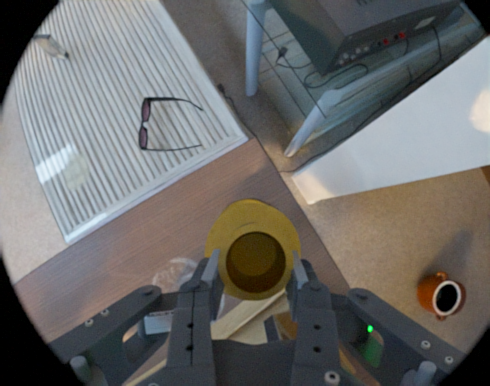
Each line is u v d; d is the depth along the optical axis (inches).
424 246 41.25
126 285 11.42
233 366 2.36
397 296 39.58
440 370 2.07
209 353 2.26
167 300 3.70
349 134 43.13
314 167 29.15
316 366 2.12
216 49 43.55
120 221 11.86
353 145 19.00
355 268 39.74
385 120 14.26
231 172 12.67
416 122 12.16
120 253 11.63
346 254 39.97
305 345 2.40
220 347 2.64
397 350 2.67
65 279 11.17
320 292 3.74
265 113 42.44
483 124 8.75
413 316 39.26
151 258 11.72
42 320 10.65
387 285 39.73
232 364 2.38
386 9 16.46
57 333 10.65
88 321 2.70
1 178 36.79
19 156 37.75
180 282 11.67
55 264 11.22
